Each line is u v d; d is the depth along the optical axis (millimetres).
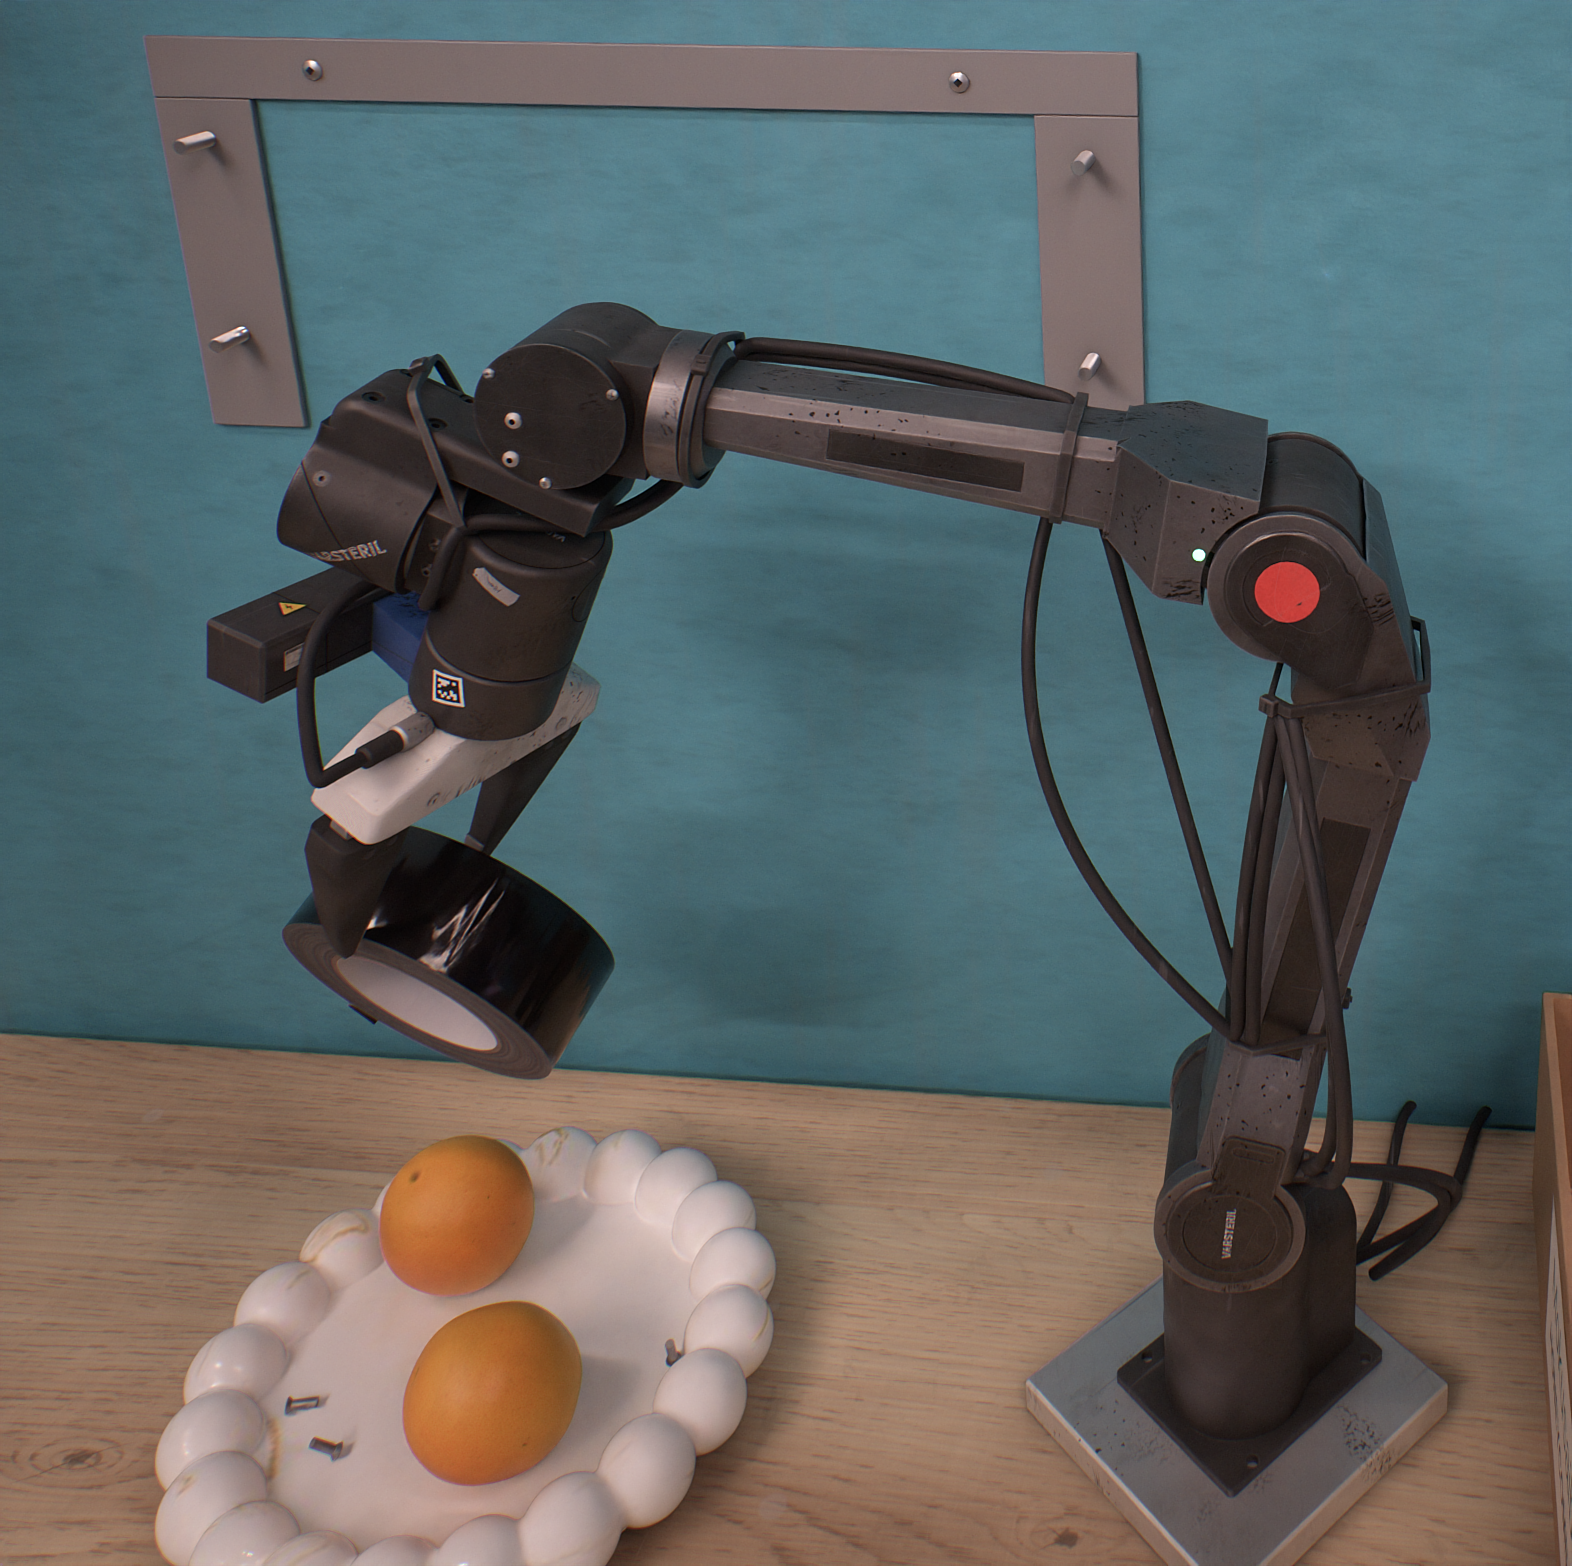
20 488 907
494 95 821
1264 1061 684
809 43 806
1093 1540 712
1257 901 635
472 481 629
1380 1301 824
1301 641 616
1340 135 798
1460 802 890
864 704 902
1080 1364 772
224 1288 828
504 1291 802
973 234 826
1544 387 824
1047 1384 762
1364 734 636
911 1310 818
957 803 915
